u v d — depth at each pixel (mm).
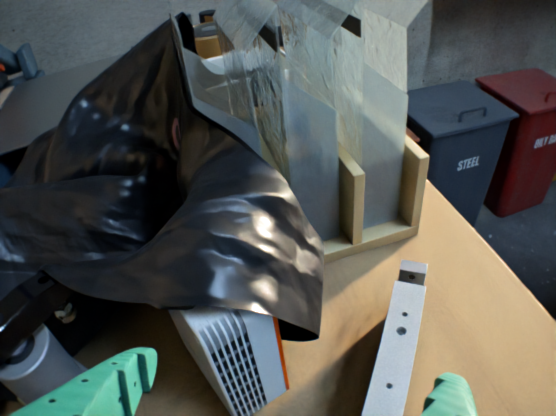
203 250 165
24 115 409
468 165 1289
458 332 239
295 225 195
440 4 1255
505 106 1254
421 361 227
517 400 199
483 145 1253
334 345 242
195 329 155
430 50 1350
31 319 172
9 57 479
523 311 243
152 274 165
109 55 1058
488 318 243
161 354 246
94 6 970
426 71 1396
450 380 87
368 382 221
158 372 236
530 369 211
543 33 1443
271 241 177
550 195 1641
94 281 176
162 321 266
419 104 1297
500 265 274
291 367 234
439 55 1372
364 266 288
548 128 1310
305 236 203
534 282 1308
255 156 197
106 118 347
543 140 1342
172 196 318
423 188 279
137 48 330
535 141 1330
